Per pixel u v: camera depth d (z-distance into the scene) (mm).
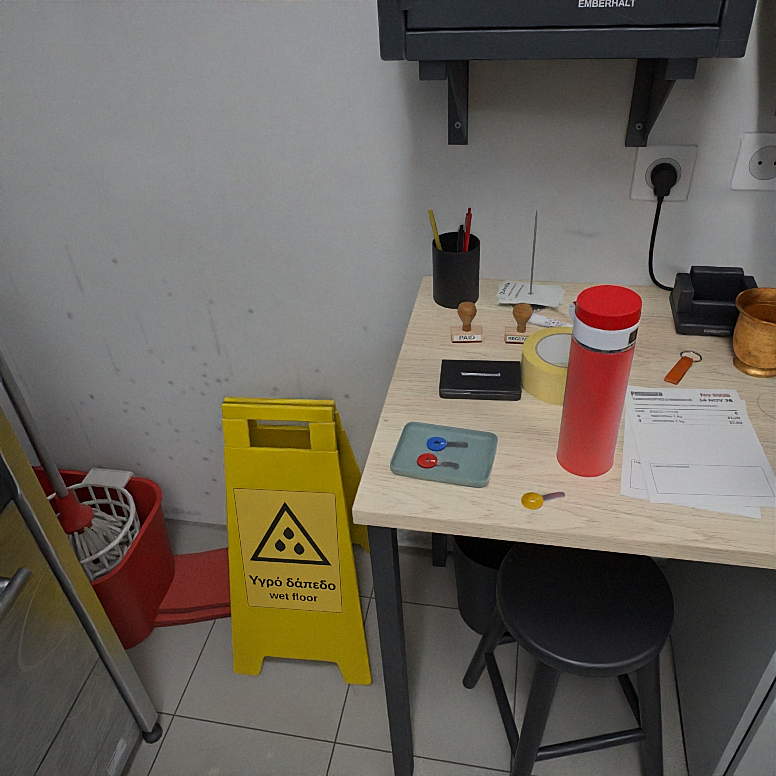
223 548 1701
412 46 730
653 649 971
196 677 1464
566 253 1163
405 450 882
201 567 1650
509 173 1099
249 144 1151
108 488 1587
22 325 1496
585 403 769
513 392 939
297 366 1421
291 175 1171
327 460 1231
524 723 1082
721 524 765
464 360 999
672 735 1315
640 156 1038
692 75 733
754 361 943
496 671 1262
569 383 777
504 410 936
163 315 1406
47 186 1272
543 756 1118
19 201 1304
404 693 1089
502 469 850
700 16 667
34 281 1415
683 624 1351
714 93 975
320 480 1249
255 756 1329
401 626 1002
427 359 1037
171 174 1211
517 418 922
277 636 1406
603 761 1286
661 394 941
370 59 1035
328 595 1348
